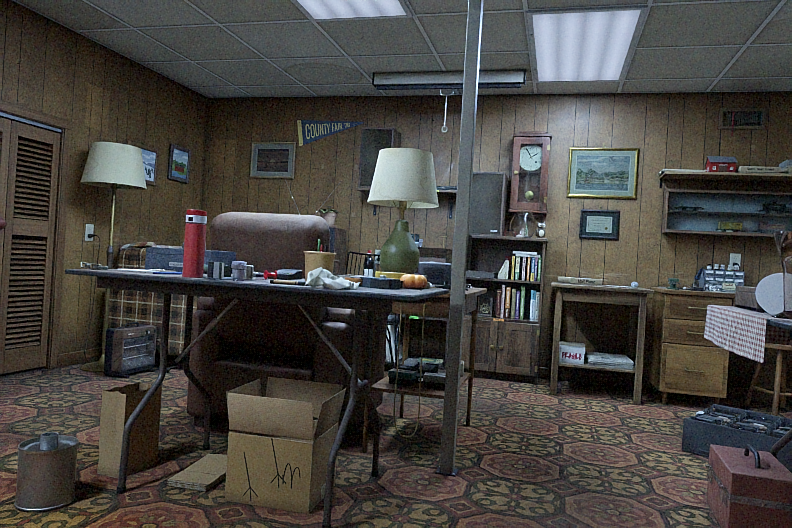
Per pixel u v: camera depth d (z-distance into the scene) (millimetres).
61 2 3401
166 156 4818
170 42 3956
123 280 2016
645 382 4355
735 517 1907
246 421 1957
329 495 1798
